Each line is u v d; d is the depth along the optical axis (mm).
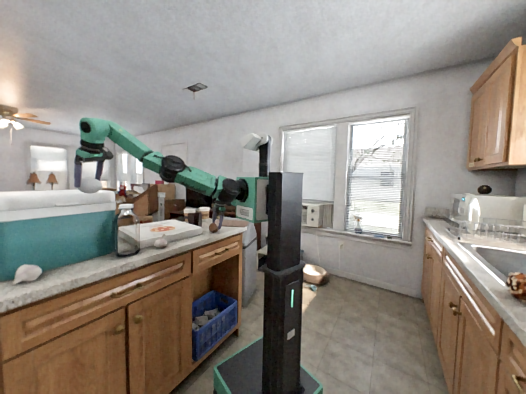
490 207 1469
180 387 1179
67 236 775
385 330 1668
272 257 840
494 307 620
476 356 778
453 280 1089
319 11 1346
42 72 2230
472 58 1813
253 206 872
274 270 834
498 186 1796
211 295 1614
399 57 1822
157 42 1691
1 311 556
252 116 3299
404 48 1698
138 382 901
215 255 1277
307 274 2402
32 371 625
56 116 3897
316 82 2319
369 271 2401
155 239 1024
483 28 1461
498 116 1349
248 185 899
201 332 1209
